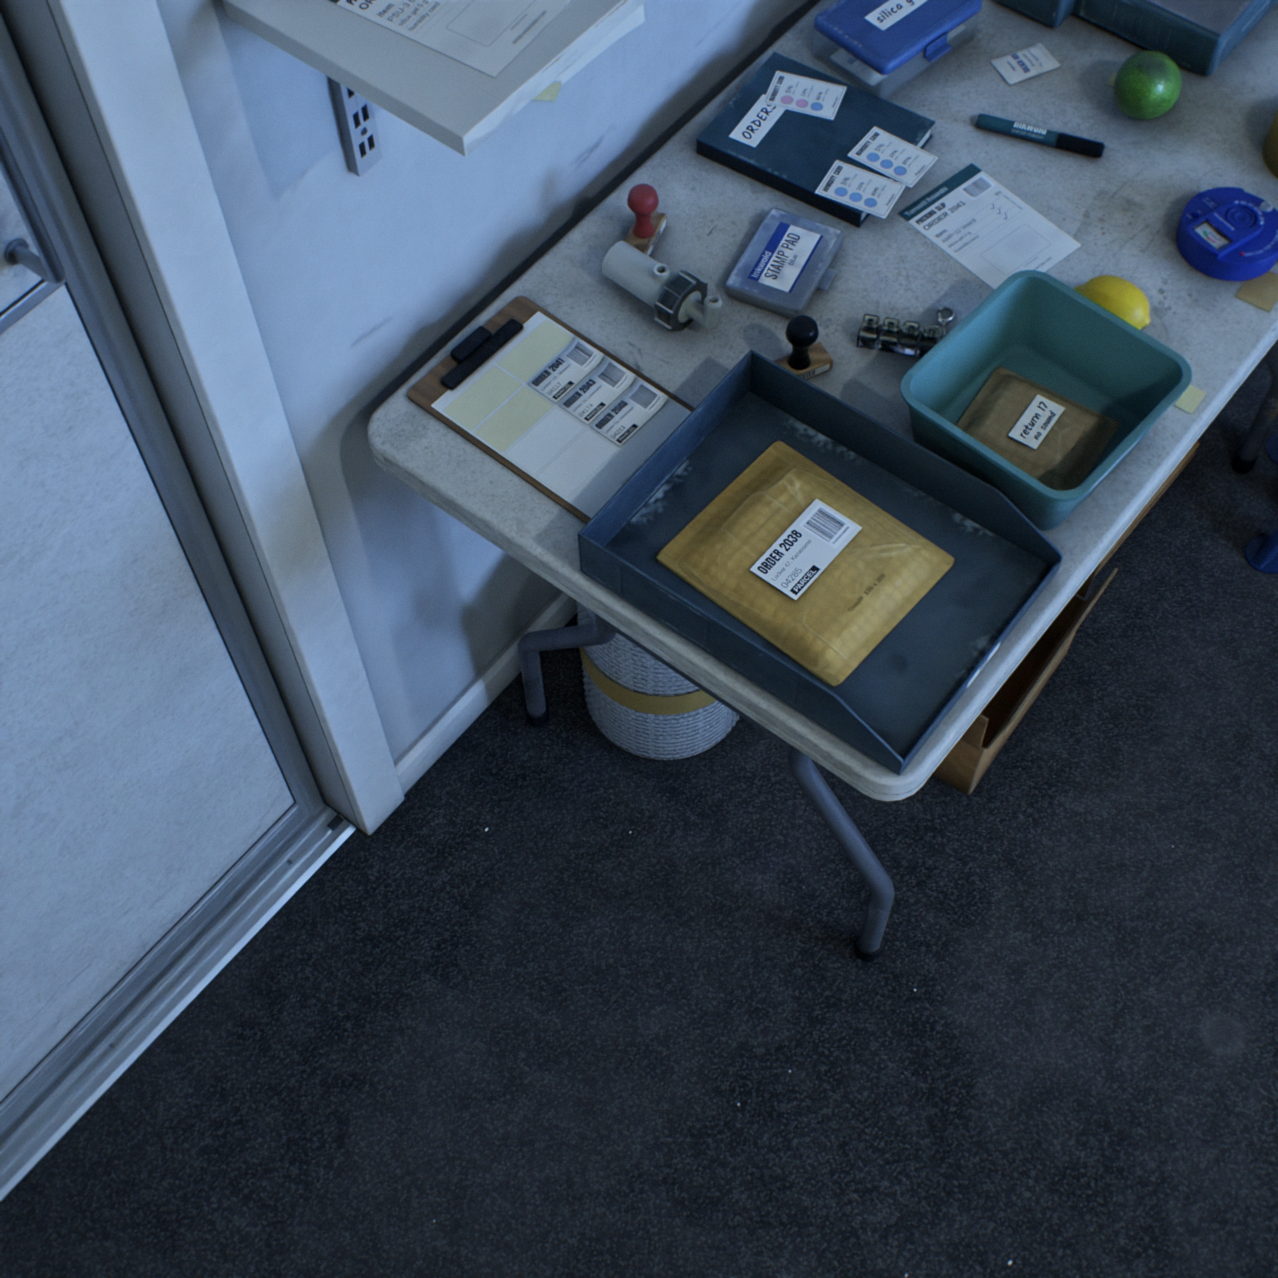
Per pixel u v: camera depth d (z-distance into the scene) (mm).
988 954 2128
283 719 2010
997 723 2281
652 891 2175
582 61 1645
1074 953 2127
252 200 1374
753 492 1554
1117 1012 2090
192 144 1258
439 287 1665
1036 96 1822
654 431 1608
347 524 1774
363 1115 2041
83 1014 2036
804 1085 2051
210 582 1736
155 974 2113
